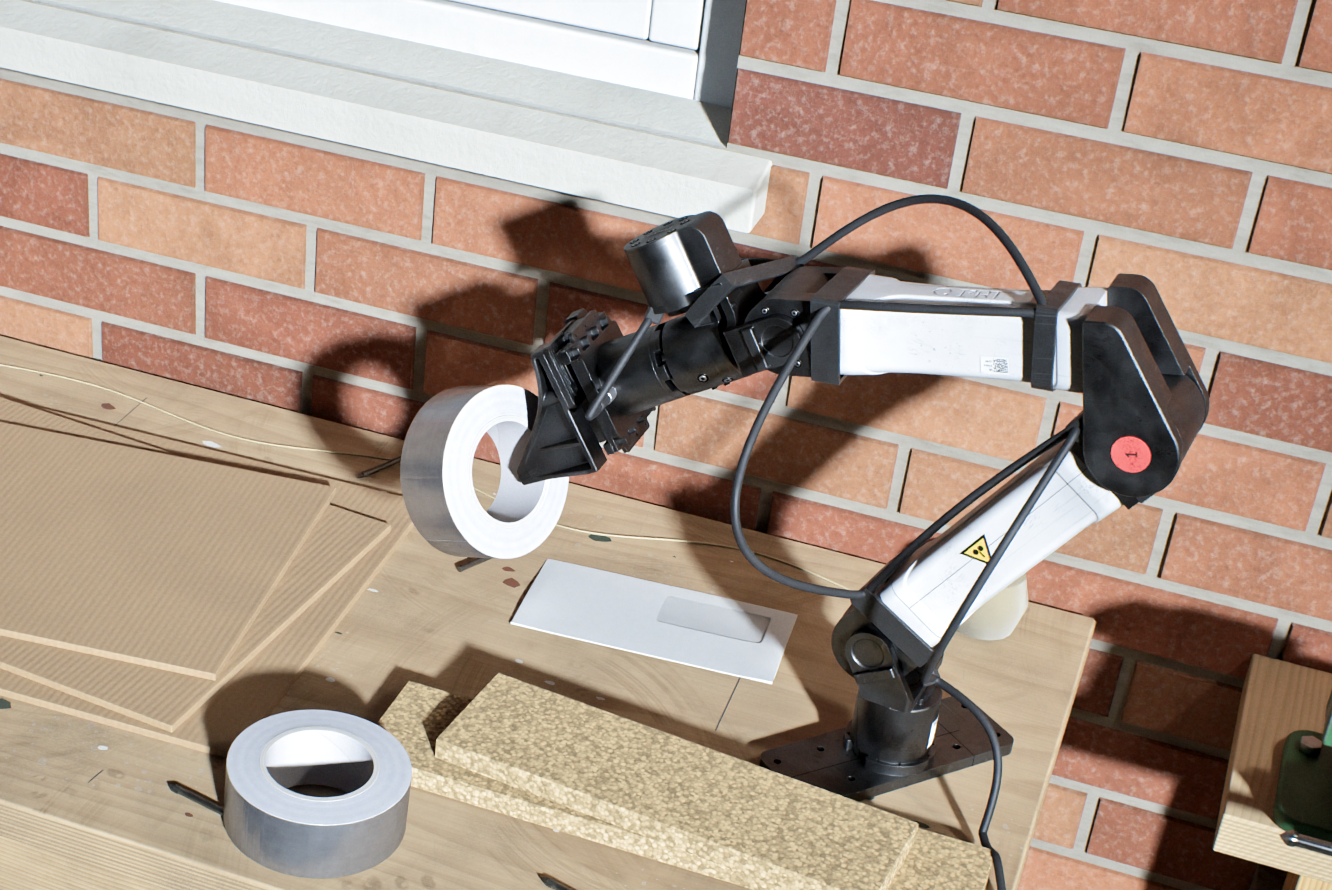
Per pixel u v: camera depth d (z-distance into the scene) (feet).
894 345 5.058
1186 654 6.308
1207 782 6.481
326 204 6.619
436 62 6.423
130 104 6.714
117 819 5.256
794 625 6.168
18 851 5.434
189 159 6.718
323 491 6.446
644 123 6.194
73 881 5.414
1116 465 4.868
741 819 5.243
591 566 6.344
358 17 6.529
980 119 5.795
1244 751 5.828
